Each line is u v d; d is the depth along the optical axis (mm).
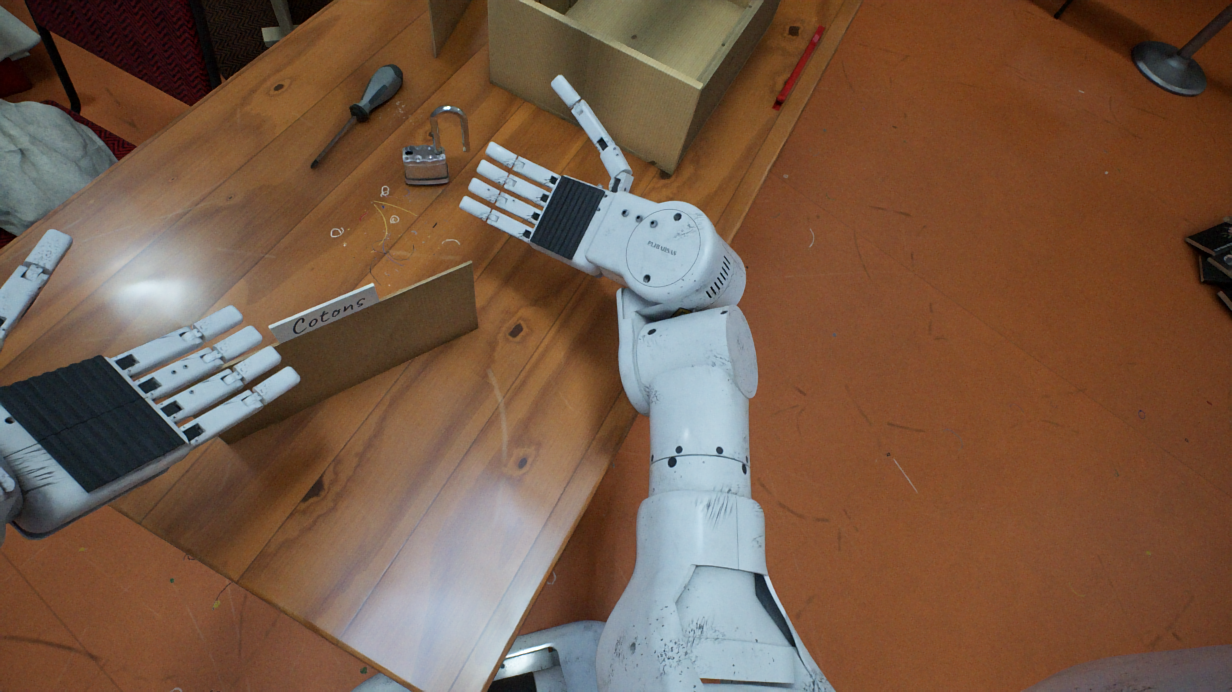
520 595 607
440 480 644
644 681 357
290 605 573
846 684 1330
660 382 488
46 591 1183
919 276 1878
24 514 315
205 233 729
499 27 821
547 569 622
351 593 585
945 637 1407
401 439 657
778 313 1736
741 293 548
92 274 685
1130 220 2141
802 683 394
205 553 581
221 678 1164
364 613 579
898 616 1412
